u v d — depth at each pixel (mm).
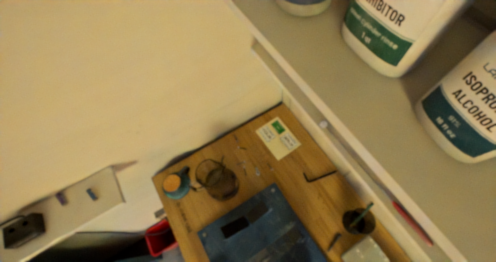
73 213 681
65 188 717
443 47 268
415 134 220
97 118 573
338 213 843
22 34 364
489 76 150
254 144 976
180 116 751
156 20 463
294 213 837
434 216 187
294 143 965
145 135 729
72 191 710
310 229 822
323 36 282
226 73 709
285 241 615
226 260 777
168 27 489
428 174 203
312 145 966
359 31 243
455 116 183
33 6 345
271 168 919
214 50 610
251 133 1000
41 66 414
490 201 191
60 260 1120
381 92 243
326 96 243
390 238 801
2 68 385
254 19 300
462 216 187
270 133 990
